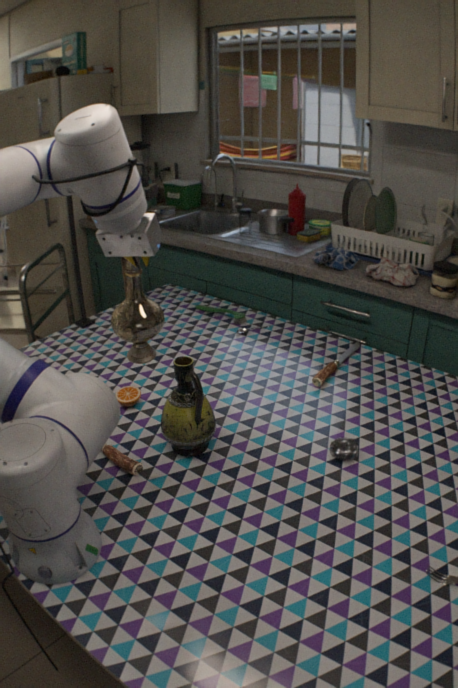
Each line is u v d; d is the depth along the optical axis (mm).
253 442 1248
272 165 2445
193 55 2384
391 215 2011
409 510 1020
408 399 1401
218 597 841
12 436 804
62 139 631
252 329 1805
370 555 918
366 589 844
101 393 991
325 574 883
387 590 837
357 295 1783
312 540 962
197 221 2657
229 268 2117
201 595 844
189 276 2293
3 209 614
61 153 664
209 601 832
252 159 2554
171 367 1574
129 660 711
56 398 918
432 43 1438
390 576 866
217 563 913
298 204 2129
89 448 907
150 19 2117
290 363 1591
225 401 1409
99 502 1054
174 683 676
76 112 664
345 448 1170
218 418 1338
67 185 697
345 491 1085
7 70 3574
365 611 799
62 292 2272
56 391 926
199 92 2519
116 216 746
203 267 2209
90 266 2760
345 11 1845
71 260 2706
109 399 1003
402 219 2059
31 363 936
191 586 863
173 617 798
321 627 775
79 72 2394
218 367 1573
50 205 2574
